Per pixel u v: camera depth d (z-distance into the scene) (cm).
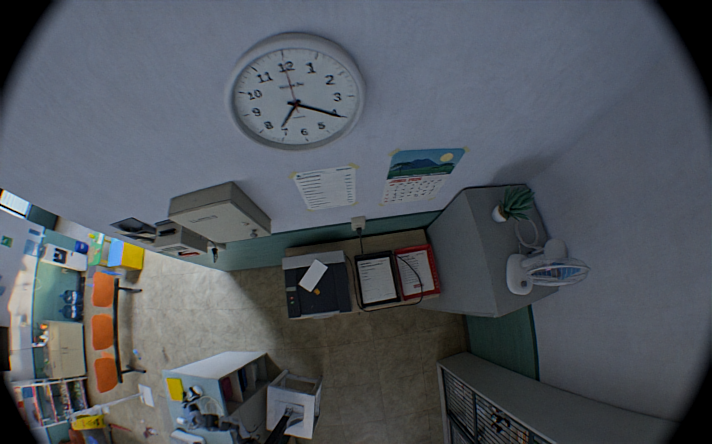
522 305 72.9
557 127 49.2
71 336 130.2
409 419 157.3
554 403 54.6
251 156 52.5
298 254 139.7
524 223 84.8
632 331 31.8
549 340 79.1
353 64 29.4
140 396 139.0
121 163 36.3
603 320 47.2
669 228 20.4
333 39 27.0
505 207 78.2
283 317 194.2
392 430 153.5
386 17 23.6
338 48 27.0
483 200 88.7
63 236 163.9
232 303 197.5
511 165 74.8
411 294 130.0
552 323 78.7
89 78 13.6
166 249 74.7
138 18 11.3
